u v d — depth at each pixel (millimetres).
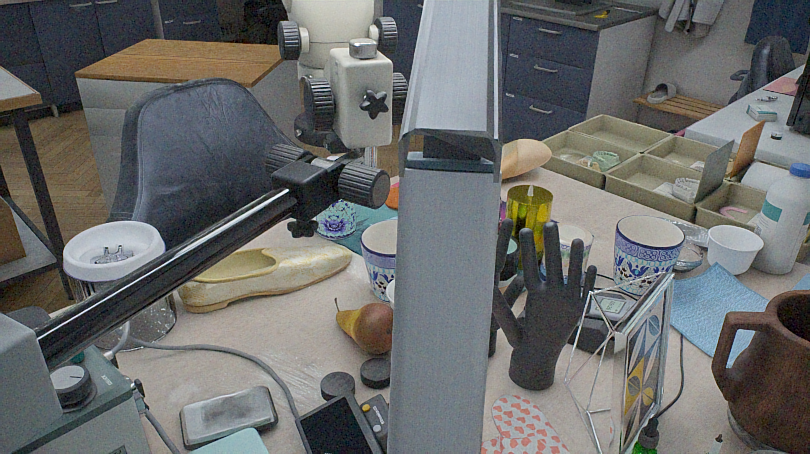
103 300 469
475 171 347
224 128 1264
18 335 397
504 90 3674
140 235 905
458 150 364
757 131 1432
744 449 747
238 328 929
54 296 2570
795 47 3014
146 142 1161
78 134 4096
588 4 3538
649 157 1506
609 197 1316
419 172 349
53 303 2529
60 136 4062
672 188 1436
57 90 4291
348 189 661
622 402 662
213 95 1257
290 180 635
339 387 807
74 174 3572
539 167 1444
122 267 817
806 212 1010
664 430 771
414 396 374
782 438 702
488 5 375
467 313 361
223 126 1263
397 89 738
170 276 512
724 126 1691
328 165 681
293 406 788
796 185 1006
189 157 1211
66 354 442
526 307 794
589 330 876
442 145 364
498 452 734
